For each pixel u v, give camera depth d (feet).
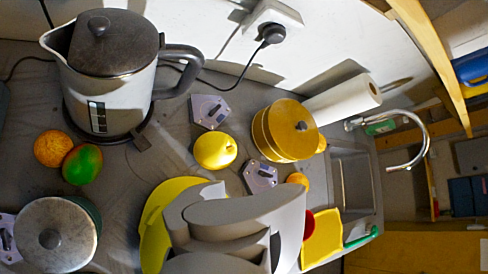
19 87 0.975
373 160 2.630
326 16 1.054
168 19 1.108
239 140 1.633
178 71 1.555
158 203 1.162
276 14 0.945
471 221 3.338
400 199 5.593
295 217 0.478
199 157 1.284
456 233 3.034
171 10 1.036
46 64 1.090
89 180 0.919
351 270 5.278
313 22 1.121
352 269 5.260
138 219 1.148
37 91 1.033
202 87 1.614
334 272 5.580
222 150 1.234
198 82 1.610
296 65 1.628
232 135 1.617
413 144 5.192
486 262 2.263
